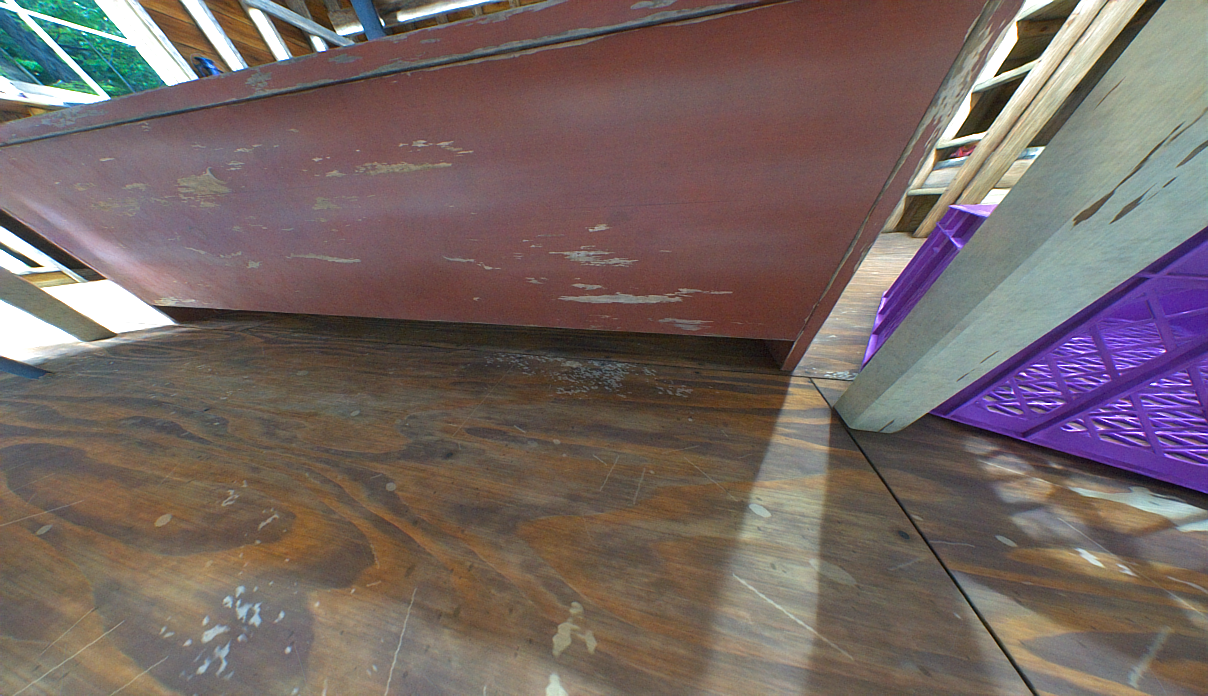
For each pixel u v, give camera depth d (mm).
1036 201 155
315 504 239
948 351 203
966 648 148
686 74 210
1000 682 138
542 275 367
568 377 404
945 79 188
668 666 147
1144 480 229
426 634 162
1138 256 143
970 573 178
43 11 7134
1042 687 136
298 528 220
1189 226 131
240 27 1985
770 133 224
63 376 469
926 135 207
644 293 355
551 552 198
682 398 350
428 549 203
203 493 253
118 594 185
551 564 191
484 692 141
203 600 180
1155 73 119
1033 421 256
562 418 325
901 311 416
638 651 152
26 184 449
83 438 326
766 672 143
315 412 354
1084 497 218
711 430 299
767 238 279
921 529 202
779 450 271
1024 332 182
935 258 374
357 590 182
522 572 188
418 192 321
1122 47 1514
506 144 268
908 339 229
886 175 227
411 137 281
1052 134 1780
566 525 214
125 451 305
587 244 323
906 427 292
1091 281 155
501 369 433
